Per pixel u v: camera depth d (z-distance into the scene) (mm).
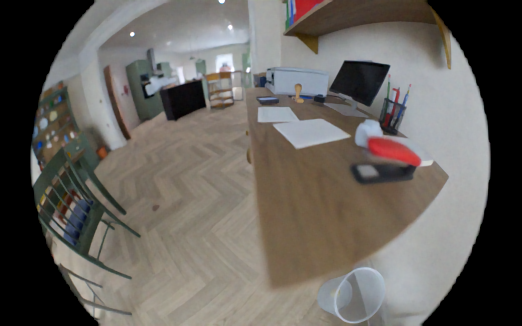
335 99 598
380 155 111
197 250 670
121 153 1761
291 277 73
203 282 507
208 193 1062
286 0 439
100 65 831
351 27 341
